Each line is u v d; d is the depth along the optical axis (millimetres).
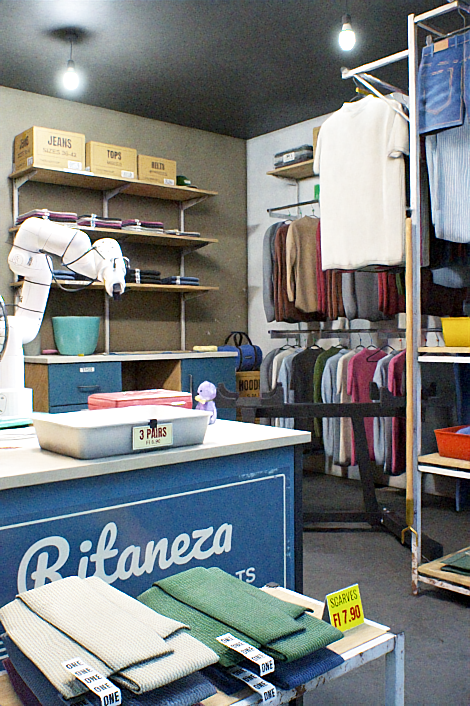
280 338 5124
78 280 4446
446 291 4031
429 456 2671
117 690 824
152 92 4503
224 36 3653
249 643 1056
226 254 5539
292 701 1765
